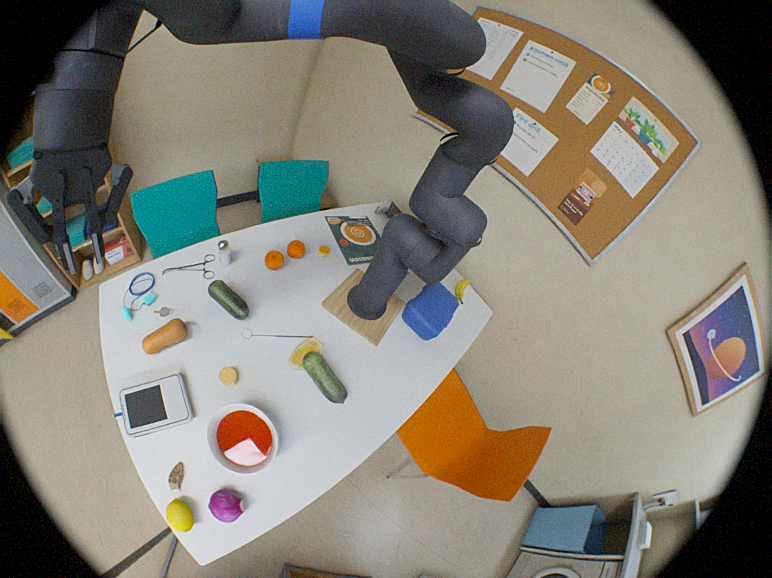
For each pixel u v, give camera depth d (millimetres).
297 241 673
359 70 885
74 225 478
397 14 87
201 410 340
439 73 186
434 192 351
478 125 217
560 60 316
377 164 1113
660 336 386
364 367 569
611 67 202
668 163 217
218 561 330
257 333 504
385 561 603
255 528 233
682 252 270
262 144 1420
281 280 622
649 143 245
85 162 55
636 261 431
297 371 494
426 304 690
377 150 1072
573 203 549
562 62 316
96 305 679
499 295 918
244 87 920
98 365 549
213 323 464
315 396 475
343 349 577
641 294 438
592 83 289
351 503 803
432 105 248
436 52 134
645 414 432
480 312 905
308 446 398
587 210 519
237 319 480
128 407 231
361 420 480
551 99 429
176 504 170
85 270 653
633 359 492
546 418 881
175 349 380
